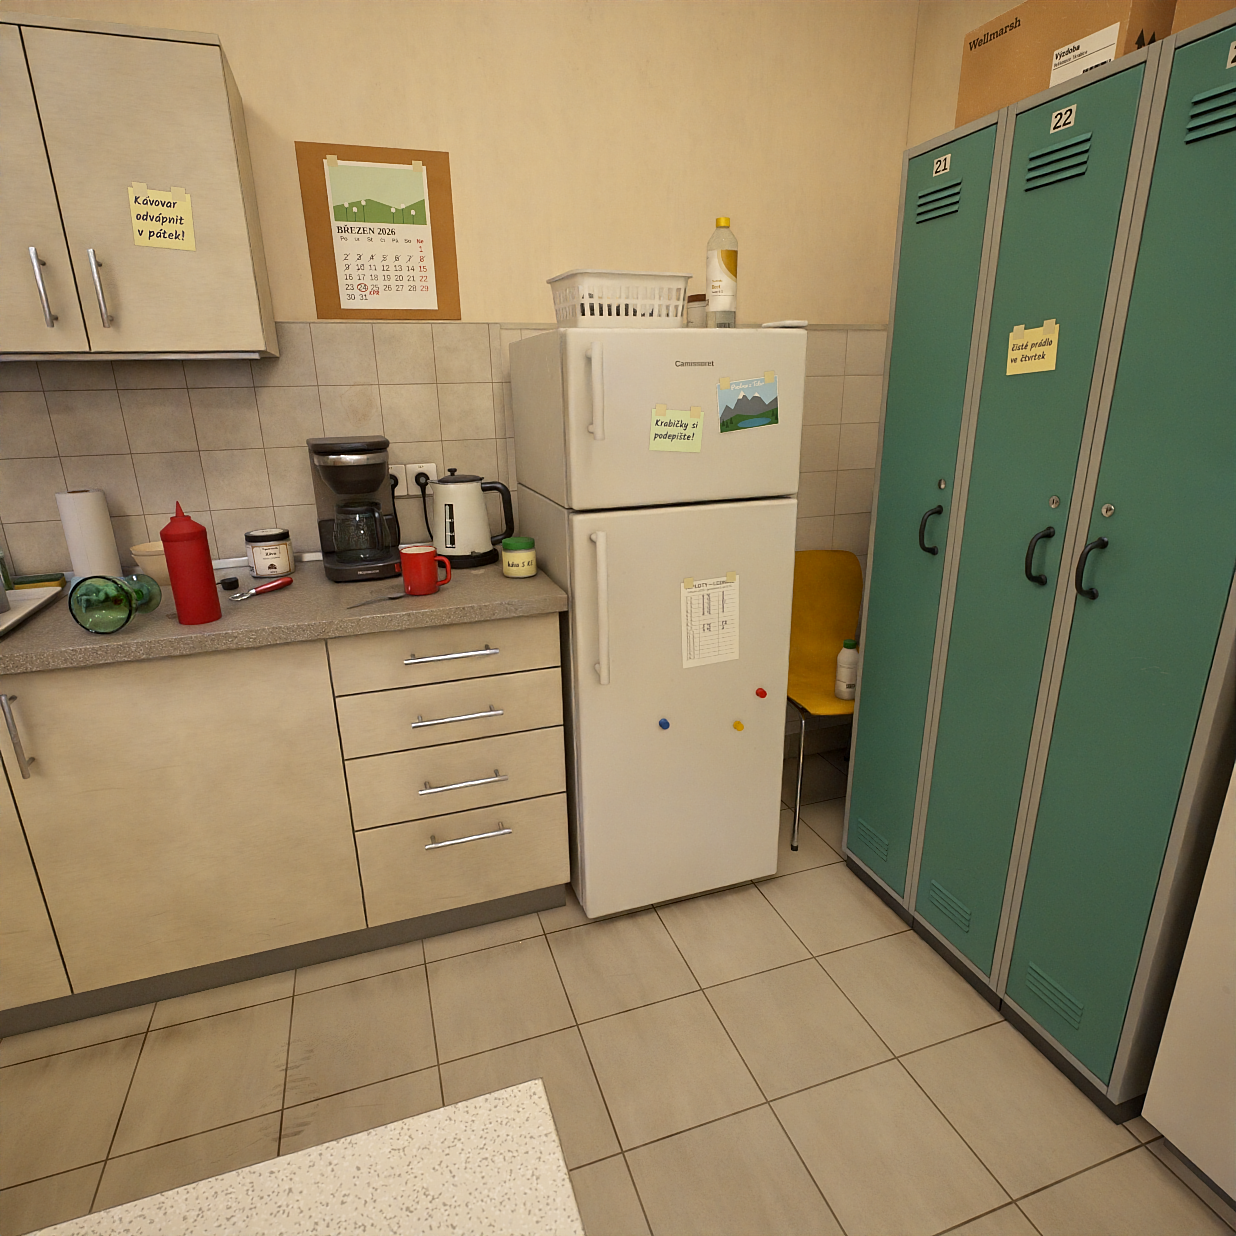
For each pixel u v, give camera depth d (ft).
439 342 6.437
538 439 5.862
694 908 6.492
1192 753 3.785
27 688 4.538
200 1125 4.660
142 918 5.168
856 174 7.229
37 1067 5.087
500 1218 1.799
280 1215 1.816
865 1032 5.222
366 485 5.675
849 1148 4.436
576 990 5.639
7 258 4.536
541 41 6.069
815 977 5.713
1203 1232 3.963
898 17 6.927
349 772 5.342
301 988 5.713
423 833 5.668
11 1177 4.373
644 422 5.105
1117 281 3.870
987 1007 5.408
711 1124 4.597
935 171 4.935
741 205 6.963
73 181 4.531
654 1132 4.556
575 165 6.414
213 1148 4.516
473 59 5.956
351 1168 1.922
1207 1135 3.920
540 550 6.258
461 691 5.437
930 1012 5.376
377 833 5.547
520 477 6.695
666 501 5.329
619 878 6.152
